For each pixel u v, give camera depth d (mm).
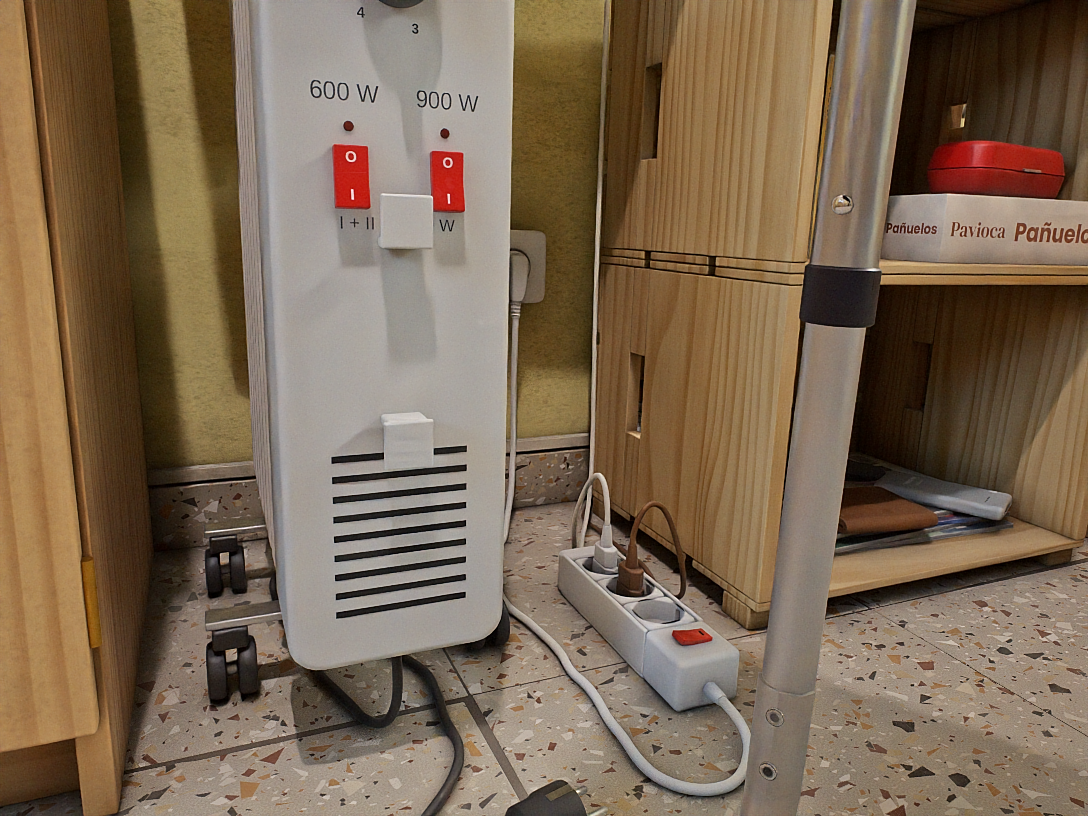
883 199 290
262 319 516
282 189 402
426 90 420
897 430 1057
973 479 955
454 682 604
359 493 453
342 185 406
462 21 420
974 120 926
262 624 681
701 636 594
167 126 751
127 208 752
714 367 717
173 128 754
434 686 586
